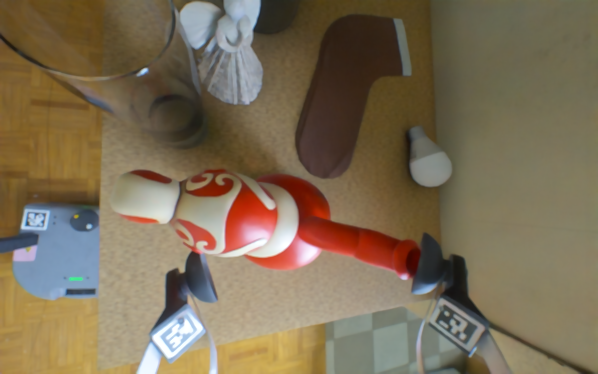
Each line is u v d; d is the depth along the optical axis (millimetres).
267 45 301
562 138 257
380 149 351
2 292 743
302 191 184
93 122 843
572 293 250
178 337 106
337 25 335
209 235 114
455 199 384
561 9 257
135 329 239
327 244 150
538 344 279
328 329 1105
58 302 787
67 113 820
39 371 763
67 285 675
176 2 268
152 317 245
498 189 320
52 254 667
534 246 282
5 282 747
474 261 353
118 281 237
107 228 236
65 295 710
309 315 302
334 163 320
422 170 326
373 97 352
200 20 200
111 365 231
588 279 238
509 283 308
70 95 825
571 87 250
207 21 204
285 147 302
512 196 304
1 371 734
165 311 105
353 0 349
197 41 223
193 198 115
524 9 290
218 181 121
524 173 291
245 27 210
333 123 322
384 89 359
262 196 131
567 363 254
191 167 264
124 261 239
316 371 1075
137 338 240
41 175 789
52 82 810
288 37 311
